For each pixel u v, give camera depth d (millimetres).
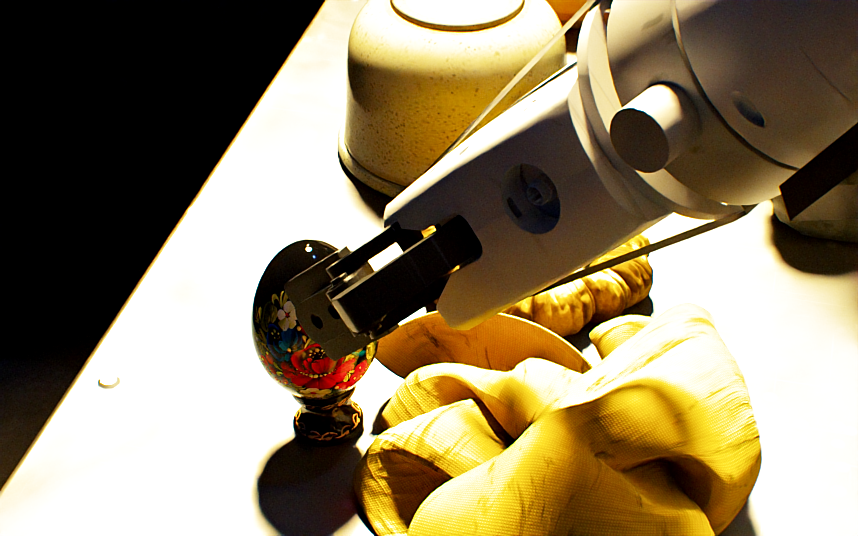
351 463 658
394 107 784
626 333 683
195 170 2293
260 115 876
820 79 404
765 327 728
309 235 786
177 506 639
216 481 650
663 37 434
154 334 725
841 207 443
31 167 2300
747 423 607
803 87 408
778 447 665
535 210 488
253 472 654
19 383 1923
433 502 592
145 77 2437
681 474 601
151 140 2357
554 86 476
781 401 688
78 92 2454
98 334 1997
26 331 2002
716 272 761
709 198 459
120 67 2438
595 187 460
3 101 2447
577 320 712
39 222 2191
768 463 657
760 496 642
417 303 533
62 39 2435
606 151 462
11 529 629
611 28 455
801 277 758
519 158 473
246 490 646
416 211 510
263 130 864
